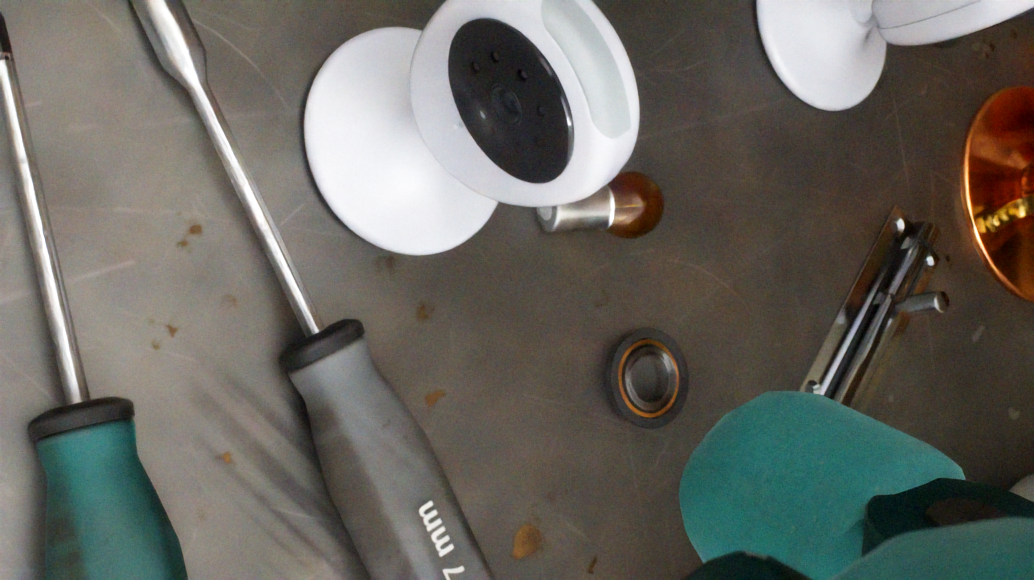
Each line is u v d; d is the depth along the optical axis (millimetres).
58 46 329
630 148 299
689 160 448
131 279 333
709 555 118
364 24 380
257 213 341
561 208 395
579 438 410
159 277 338
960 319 525
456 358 387
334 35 374
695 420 438
